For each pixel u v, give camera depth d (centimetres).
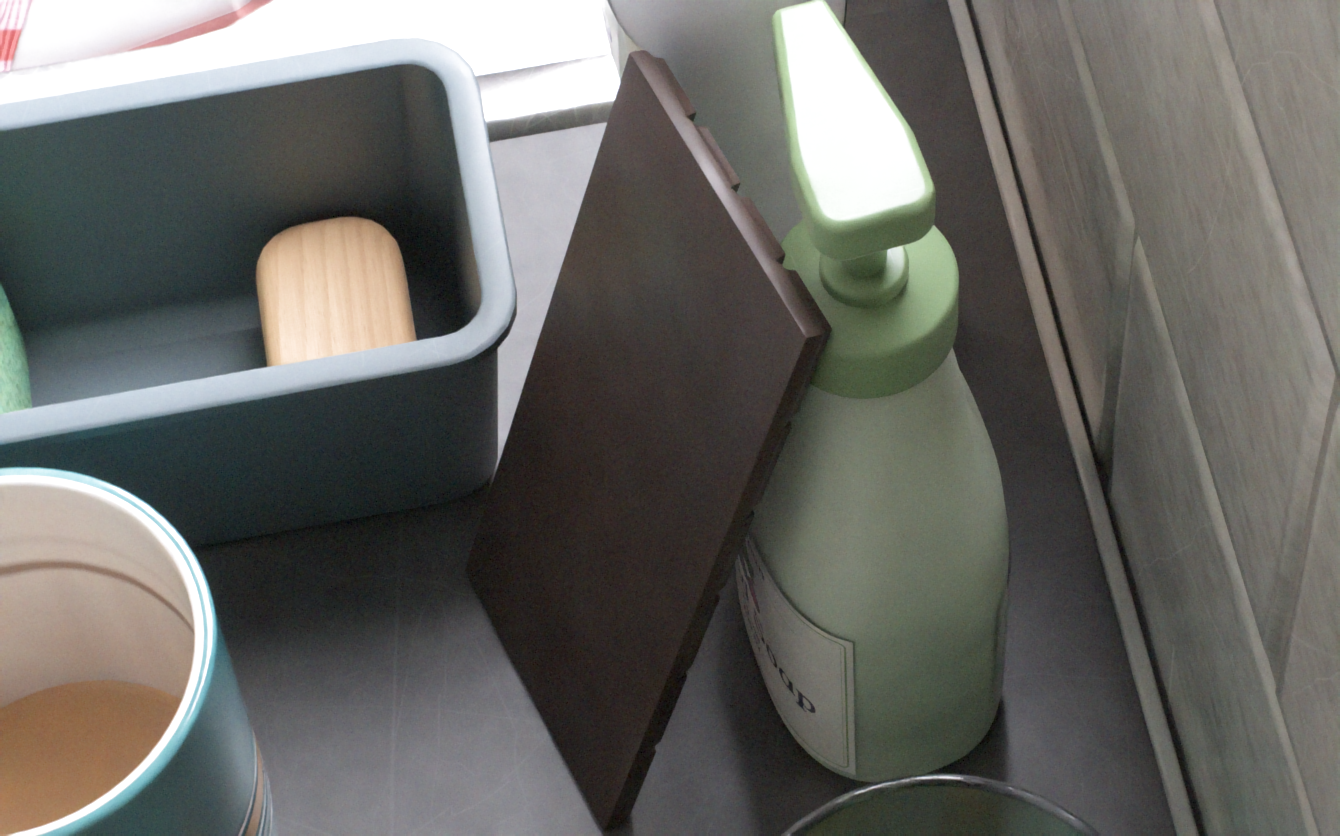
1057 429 75.4
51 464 69.3
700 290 61.6
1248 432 58.5
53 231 74.1
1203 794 69.1
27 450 68.5
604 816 70.3
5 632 68.7
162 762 61.3
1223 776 66.6
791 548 64.7
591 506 67.6
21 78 81.0
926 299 60.6
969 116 79.9
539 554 70.2
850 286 60.3
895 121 58.7
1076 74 68.9
